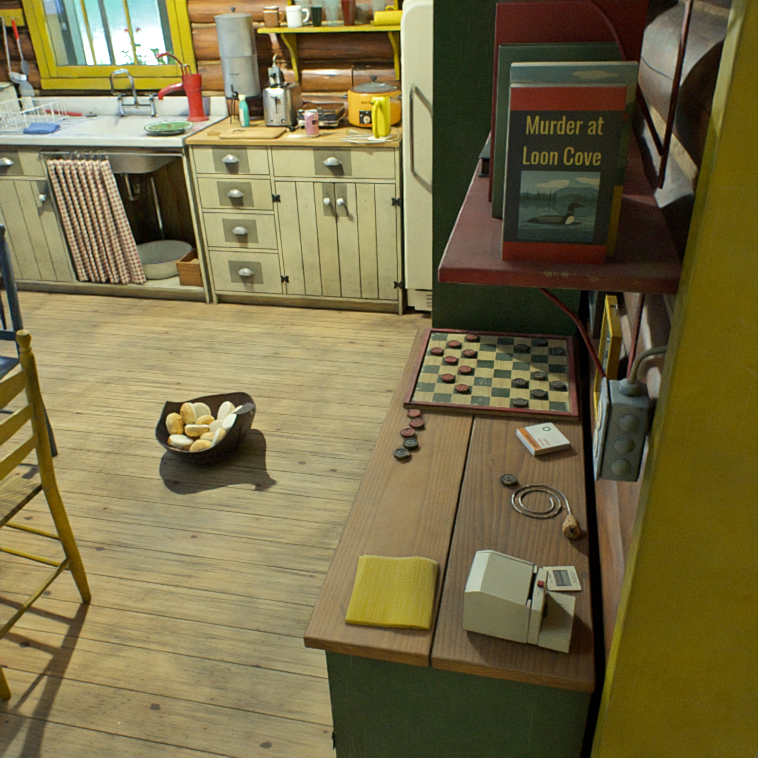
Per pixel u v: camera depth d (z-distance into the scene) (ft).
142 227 15.072
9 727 6.009
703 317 2.129
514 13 2.761
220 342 12.011
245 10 12.608
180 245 14.437
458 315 6.306
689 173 2.891
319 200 11.902
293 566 7.497
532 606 3.268
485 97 5.371
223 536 7.928
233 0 12.647
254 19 12.705
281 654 6.548
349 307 12.926
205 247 12.790
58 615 7.036
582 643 3.379
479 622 3.400
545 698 3.404
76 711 6.117
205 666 6.465
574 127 2.272
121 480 8.861
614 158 2.293
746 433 2.287
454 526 4.172
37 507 8.469
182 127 12.334
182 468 9.029
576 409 5.013
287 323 12.555
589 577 3.741
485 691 3.470
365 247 12.145
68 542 6.763
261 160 11.770
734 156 1.897
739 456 2.332
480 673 3.324
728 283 2.065
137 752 5.778
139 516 8.266
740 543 2.499
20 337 5.613
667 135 2.479
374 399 10.287
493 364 5.642
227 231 12.541
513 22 2.777
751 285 2.054
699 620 2.710
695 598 2.662
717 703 2.907
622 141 2.341
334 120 12.002
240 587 7.270
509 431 4.899
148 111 13.722
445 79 5.368
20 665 6.543
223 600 7.129
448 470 4.550
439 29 5.208
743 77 1.803
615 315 3.642
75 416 10.171
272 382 10.805
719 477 2.387
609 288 2.416
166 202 14.668
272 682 6.297
